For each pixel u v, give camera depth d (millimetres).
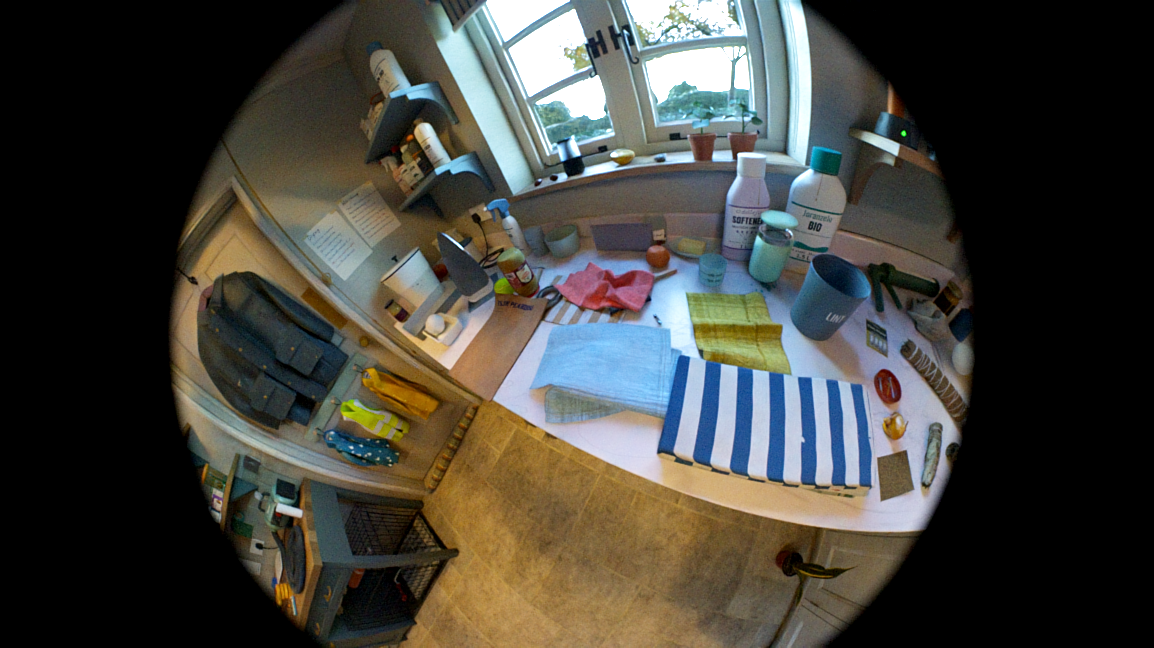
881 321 191
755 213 330
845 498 109
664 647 325
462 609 599
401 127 529
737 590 410
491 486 1126
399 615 472
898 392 119
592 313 486
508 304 593
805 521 126
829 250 325
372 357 939
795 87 152
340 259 657
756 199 308
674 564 607
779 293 342
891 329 170
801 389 201
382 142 536
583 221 700
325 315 689
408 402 1071
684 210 522
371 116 446
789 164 265
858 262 278
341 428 786
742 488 194
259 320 368
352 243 687
